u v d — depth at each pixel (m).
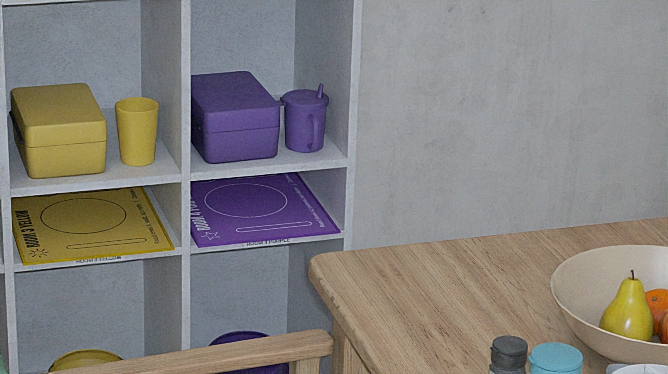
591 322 2.156
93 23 3.099
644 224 2.493
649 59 3.522
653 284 2.215
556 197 3.588
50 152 2.830
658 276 2.216
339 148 3.019
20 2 2.690
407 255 2.367
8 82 3.094
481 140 3.475
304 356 2.312
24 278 3.260
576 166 3.573
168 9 2.873
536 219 3.595
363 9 3.276
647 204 3.668
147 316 3.334
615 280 2.211
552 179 3.567
